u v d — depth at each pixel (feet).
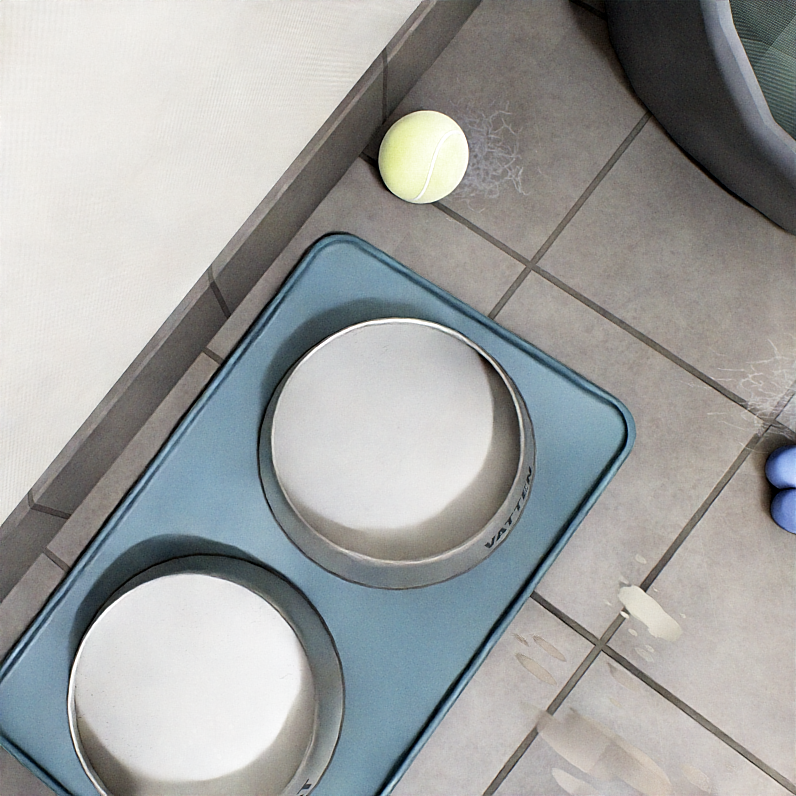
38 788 2.135
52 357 1.687
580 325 2.142
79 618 2.180
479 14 2.322
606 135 2.216
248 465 2.187
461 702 2.031
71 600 2.191
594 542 2.050
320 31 1.742
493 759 2.000
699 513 2.028
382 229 2.257
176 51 1.384
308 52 1.757
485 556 2.043
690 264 2.130
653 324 2.118
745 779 1.919
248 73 1.614
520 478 1.910
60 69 1.190
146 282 1.814
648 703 1.974
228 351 2.260
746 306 2.094
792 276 2.091
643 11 1.954
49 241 1.429
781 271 2.096
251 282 2.246
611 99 2.230
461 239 2.223
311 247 2.276
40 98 1.194
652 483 2.054
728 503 2.023
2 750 2.164
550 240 2.189
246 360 2.235
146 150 1.495
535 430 2.101
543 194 2.213
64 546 2.232
